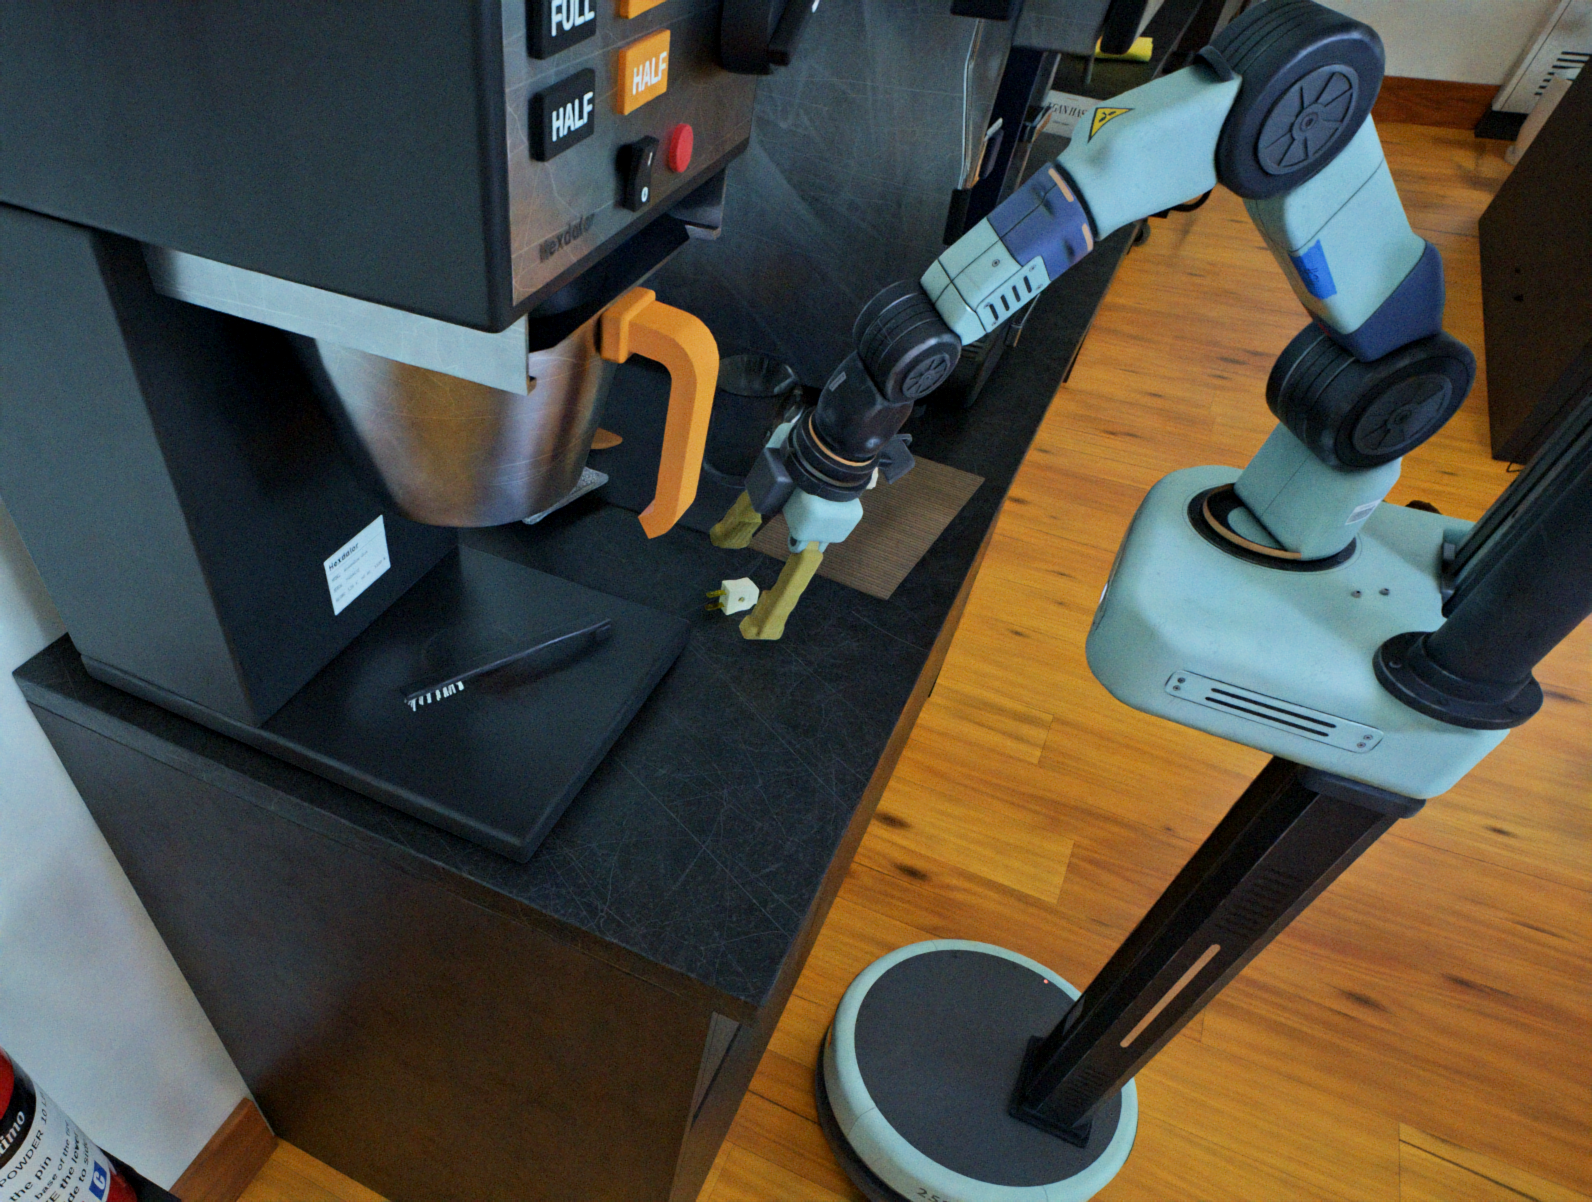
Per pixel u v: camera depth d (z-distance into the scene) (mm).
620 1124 827
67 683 769
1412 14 4504
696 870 664
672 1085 729
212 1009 1171
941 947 1488
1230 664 667
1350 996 1686
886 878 1827
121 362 497
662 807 699
